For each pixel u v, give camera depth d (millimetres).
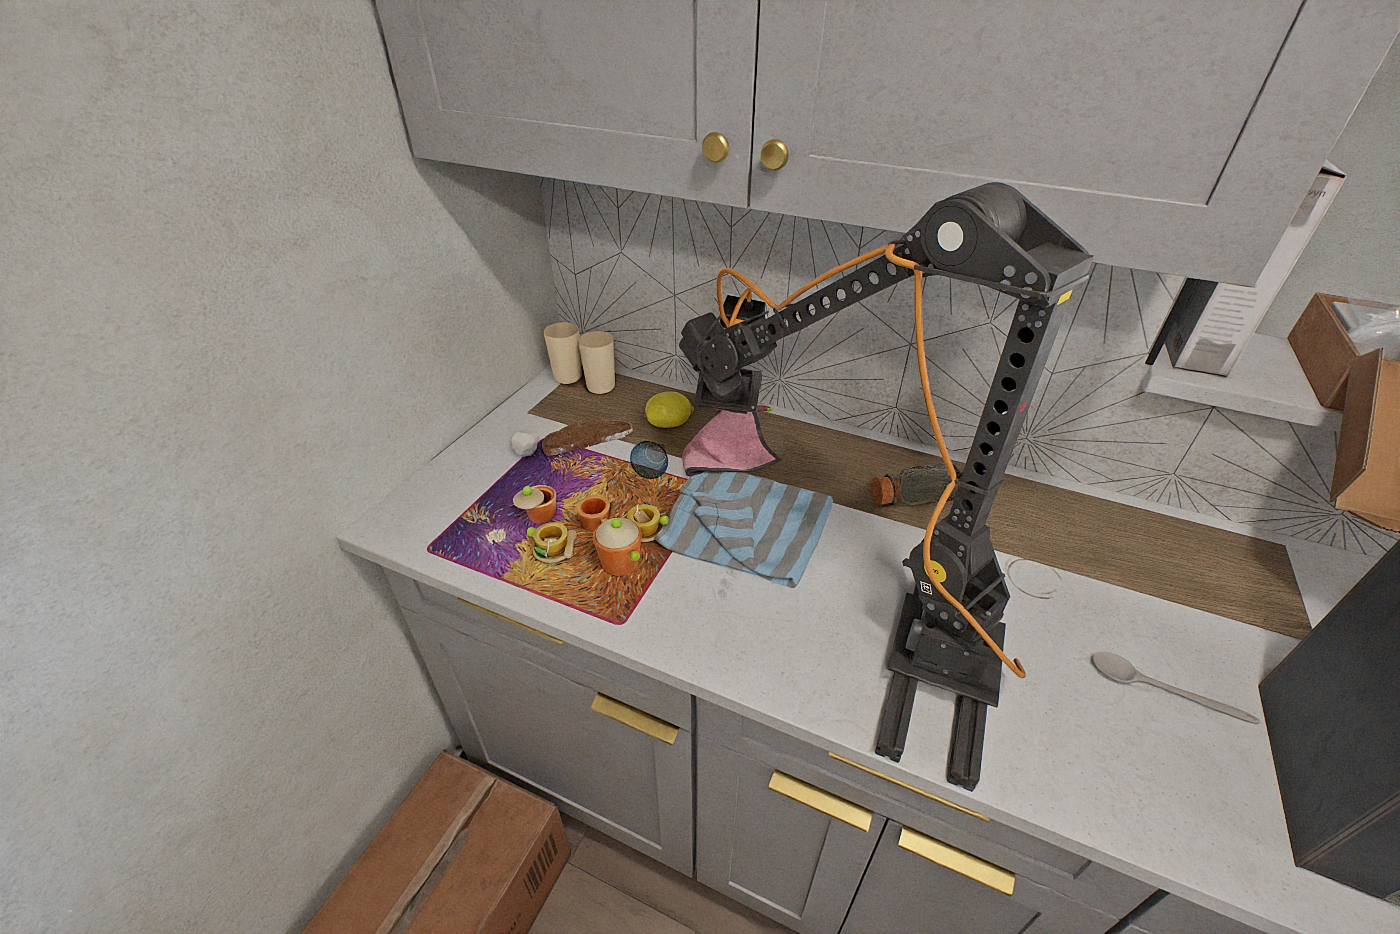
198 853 1015
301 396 966
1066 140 669
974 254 595
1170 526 1129
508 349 1376
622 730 1146
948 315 1138
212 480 879
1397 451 863
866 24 682
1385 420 877
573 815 1501
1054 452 1203
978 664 818
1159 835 742
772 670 902
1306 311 1084
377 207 998
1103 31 609
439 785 1418
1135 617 979
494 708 1337
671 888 1504
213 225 797
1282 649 938
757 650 927
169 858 971
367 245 1000
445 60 905
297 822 1187
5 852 773
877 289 724
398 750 1399
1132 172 662
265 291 876
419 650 1305
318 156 893
